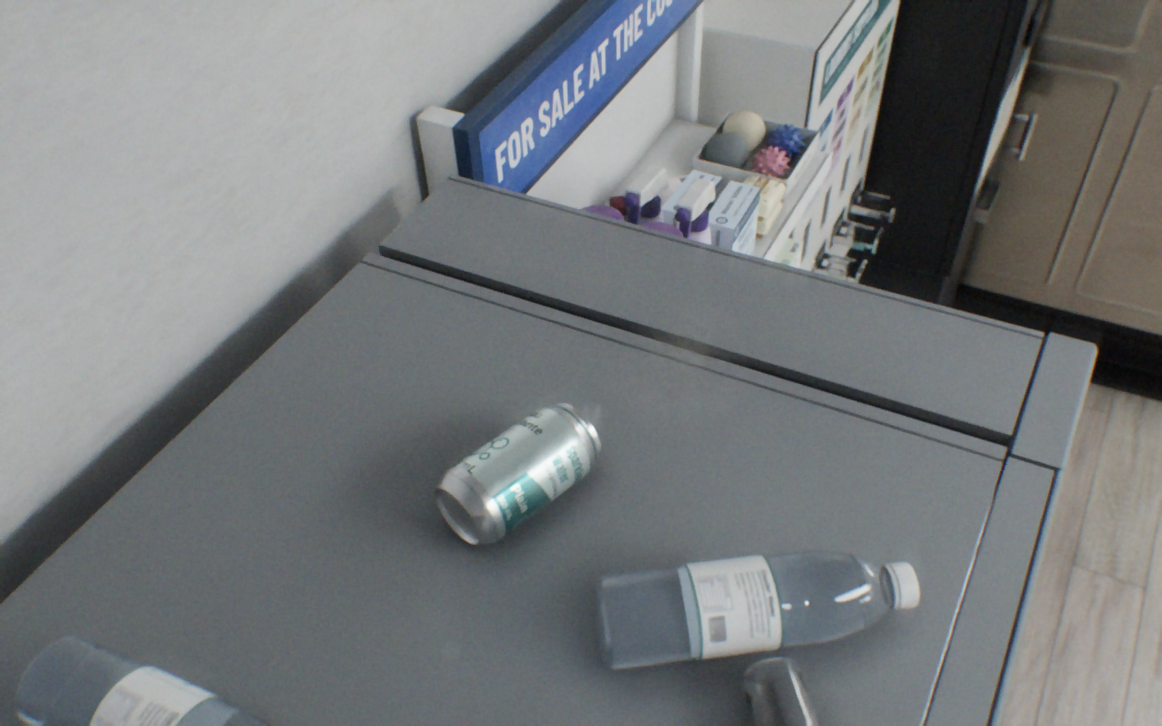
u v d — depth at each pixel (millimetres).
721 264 1075
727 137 1769
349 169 1165
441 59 1261
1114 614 2862
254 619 794
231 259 1041
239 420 935
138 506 871
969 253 3380
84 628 792
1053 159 3064
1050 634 2823
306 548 837
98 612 801
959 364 967
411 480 883
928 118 2483
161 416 1023
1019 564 816
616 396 947
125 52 857
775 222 1723
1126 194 3040
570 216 1137
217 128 972
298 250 1129
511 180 1333
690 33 1826
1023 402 937
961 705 736
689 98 1911
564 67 1370
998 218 3258
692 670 757
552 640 775
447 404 944
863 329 1002
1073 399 935
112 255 909
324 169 1127
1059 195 3127
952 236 2658
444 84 1283
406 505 865
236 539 845
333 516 859
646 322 1015
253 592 810
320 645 777
